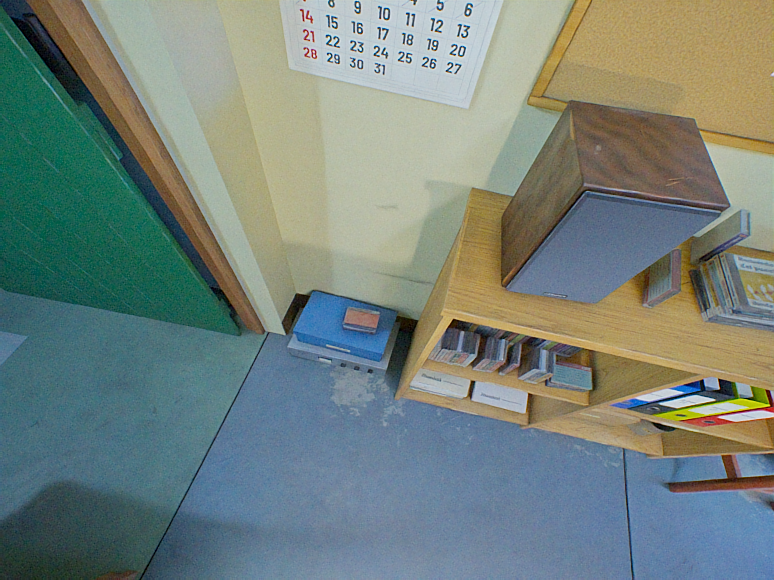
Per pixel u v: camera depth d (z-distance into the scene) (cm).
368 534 120.7
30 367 136.1
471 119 66.4
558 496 132.4
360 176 84.4
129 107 59.3
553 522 128.1
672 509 134.5
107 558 111.6
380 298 136.7
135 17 48.8
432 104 65.4
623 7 47.8
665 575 124.2
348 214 97.4
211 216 85.9
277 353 148.2
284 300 135.7
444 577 117.2
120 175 70.2
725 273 66.1
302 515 121.5
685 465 142.8
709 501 137.3
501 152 71.2
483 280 67.7
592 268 56.5
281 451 130.4
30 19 50.4
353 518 122.5
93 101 81.4
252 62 65.6
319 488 125.9
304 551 116.8
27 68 52.8
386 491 127.5
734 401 82.5
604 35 50.6
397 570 116.8
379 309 137.9
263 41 62.0
